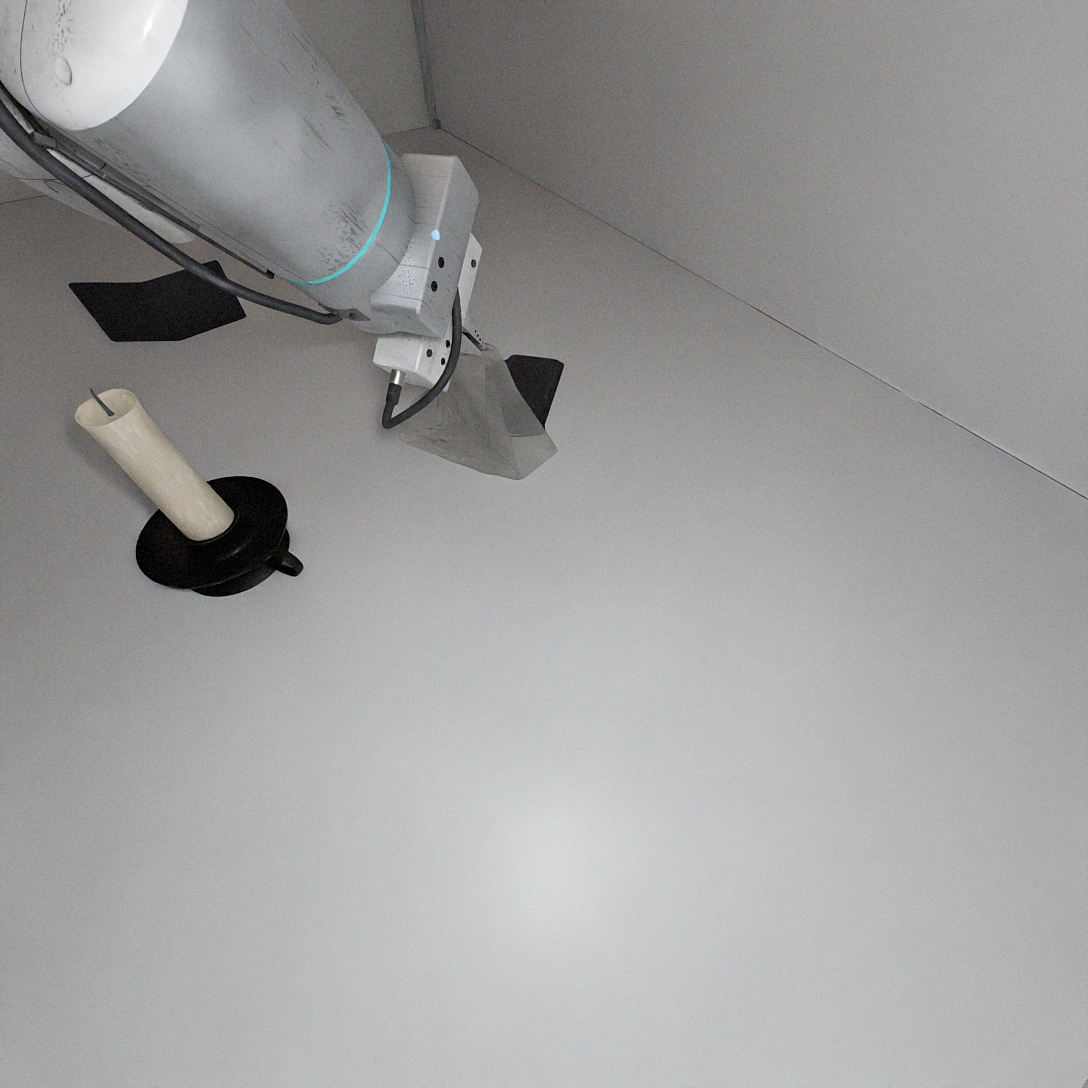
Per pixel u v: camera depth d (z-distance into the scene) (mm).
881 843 336
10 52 163
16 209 1018
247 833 343
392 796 356
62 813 351
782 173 640
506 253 880
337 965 300
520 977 296
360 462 563
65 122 169
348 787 360
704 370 664
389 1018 286
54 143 201
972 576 465
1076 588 456
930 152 507
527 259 865
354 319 320
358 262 265
